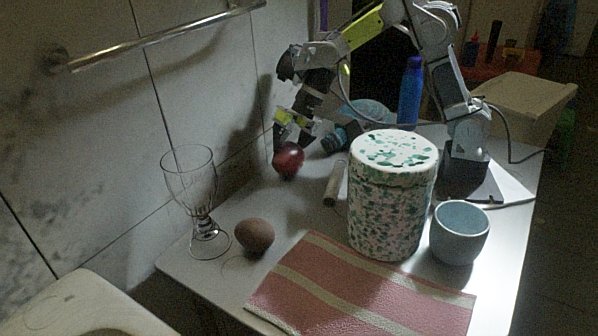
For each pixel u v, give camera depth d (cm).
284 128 75.0
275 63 82.5
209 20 54.6
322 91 77.4
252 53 75.0
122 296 49.7
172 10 56.3
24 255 47.9
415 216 55.9
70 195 51.0
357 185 55.8
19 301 49.0
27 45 41.4
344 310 54.0
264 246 61.6
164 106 60.3
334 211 72.3
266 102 83.9
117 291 50.4
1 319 47.5
